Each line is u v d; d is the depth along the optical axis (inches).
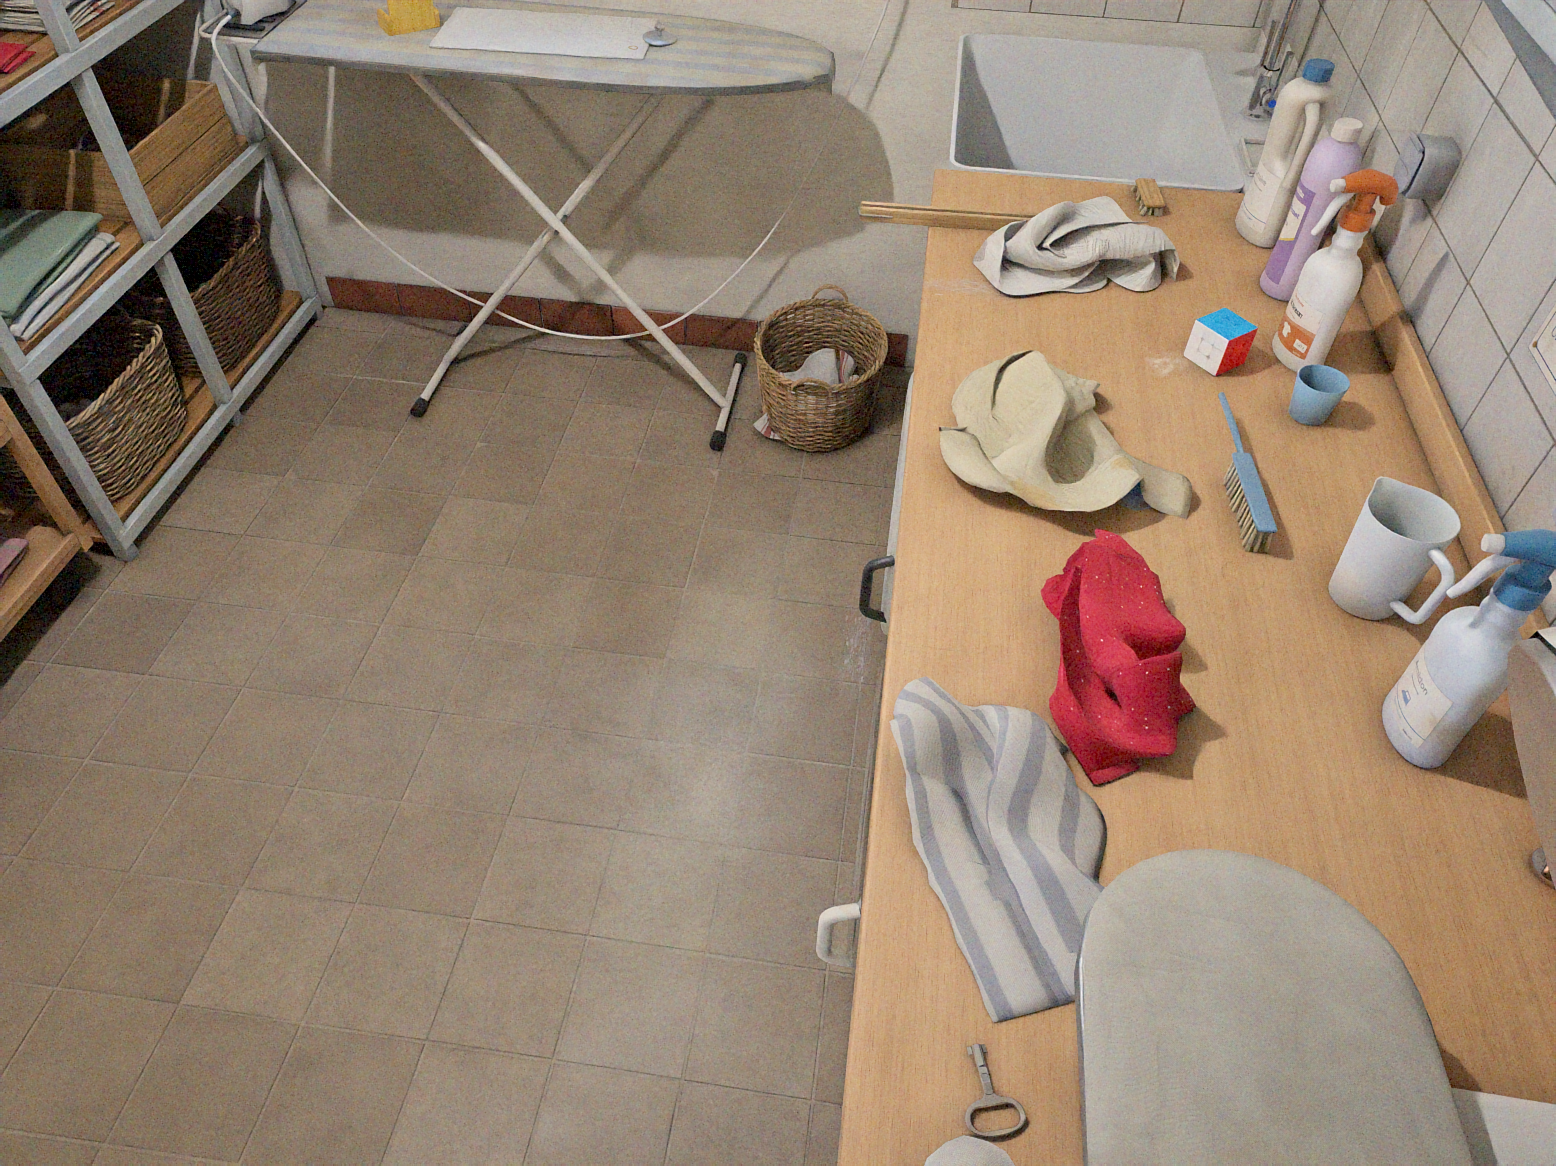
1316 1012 29.15
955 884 35.86
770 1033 67.60
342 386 111.35
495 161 93.47
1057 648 43.16
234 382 107.45
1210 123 81.17
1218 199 68.84
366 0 90.54
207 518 97.71
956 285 61.36
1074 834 36.97
